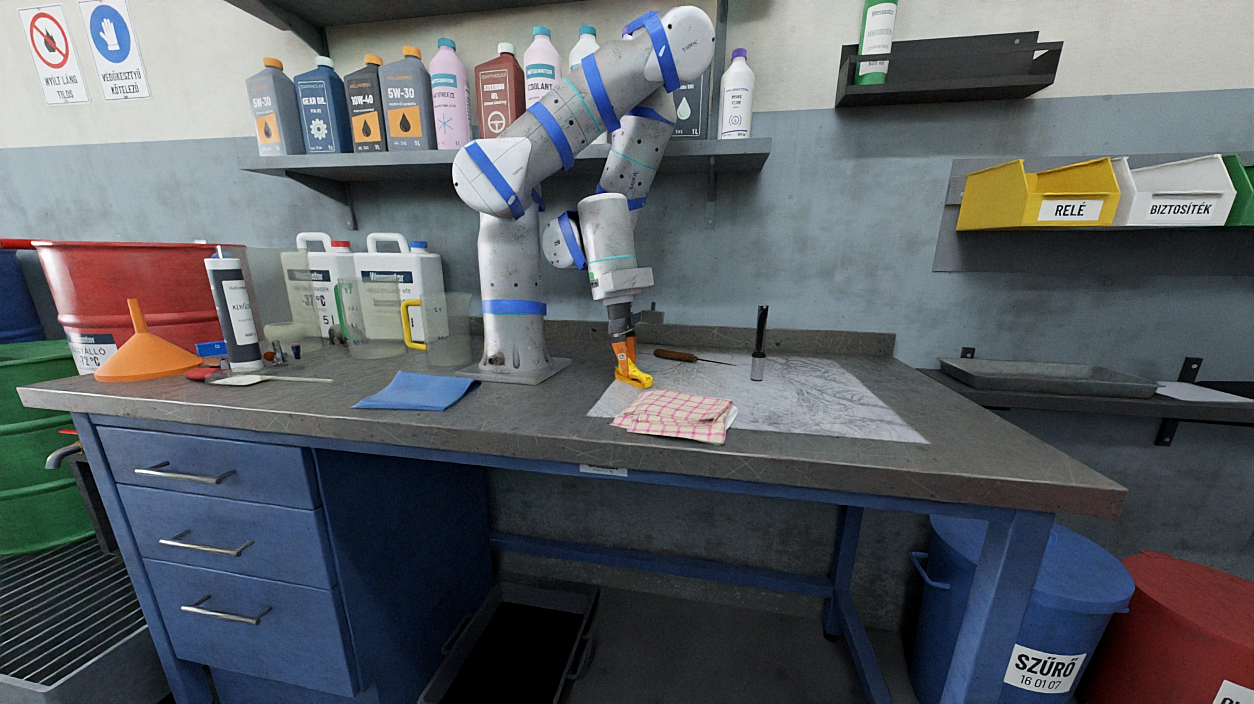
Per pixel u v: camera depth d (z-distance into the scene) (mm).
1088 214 788
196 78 1317
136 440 835
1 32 1405
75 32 1354
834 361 1056
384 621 986
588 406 728
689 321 1224
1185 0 865
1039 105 951
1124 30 893
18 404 1199
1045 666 905
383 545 968
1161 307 1005
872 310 1125
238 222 1423
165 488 856
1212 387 970
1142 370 1045
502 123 1031
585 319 1281
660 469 587
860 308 1129
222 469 811
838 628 1296
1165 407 867
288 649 915
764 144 881
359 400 745
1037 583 877
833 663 1246
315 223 1369
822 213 1088
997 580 580
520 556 1565
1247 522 1088
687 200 1141
